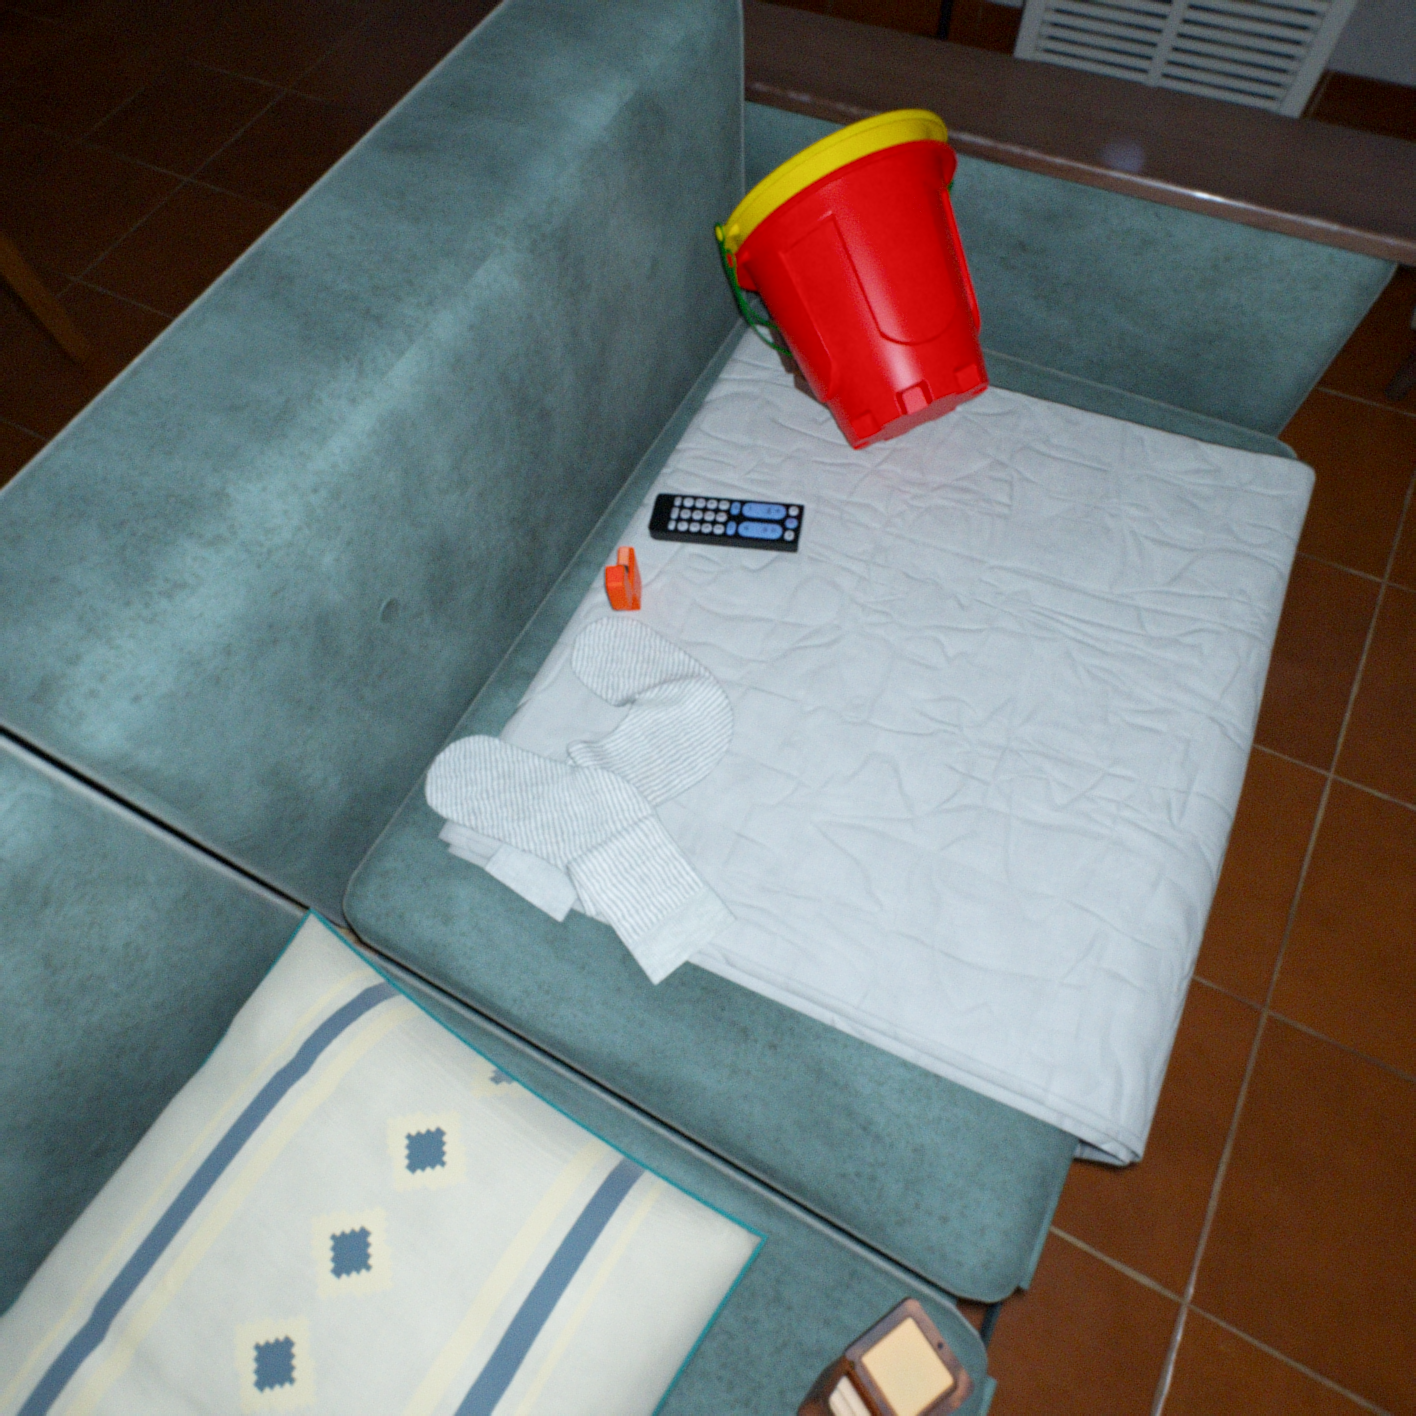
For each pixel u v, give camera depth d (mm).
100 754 550
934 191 824
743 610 886
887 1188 667
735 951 745
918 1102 690
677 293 950
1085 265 924
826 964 736
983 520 912
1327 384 1495
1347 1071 1057
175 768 599
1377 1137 1026
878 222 791
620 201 787
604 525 954
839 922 749
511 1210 557
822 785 802
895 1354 618
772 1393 618
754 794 803
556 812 801
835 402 875
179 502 585
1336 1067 1060
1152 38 1549
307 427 612
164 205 1924
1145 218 864
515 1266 541
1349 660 1280
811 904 757
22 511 591
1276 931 1130
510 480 812
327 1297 532
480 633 874
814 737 823
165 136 2032
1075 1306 977
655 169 815
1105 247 900
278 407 616
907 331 806
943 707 827
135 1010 656
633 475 987
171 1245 558
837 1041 712
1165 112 864
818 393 884
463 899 783
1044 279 957
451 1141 579
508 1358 524
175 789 611
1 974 538
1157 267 891
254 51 2156
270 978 668
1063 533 899
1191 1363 949
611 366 889
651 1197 588
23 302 1604
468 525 782
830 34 957
